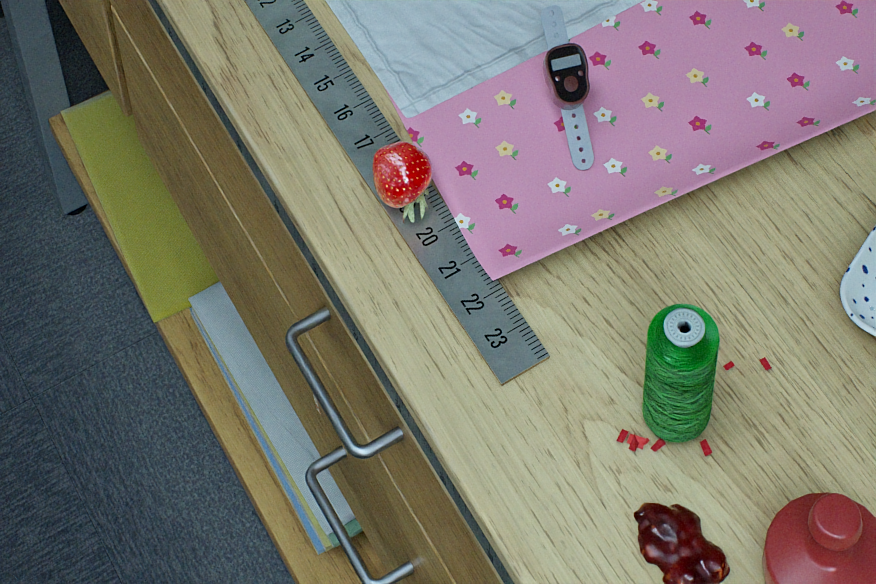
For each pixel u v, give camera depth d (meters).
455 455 1.045
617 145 1.161
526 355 1.076
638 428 1.050
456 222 1.129
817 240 1.116
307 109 1.185
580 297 1.100
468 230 1.125
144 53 1.449
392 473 1.245
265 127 1.178
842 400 1.056
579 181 1.146
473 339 1.083
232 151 1.308
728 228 1.124
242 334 1.968
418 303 1.101
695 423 1.027
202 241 1.524
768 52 1.198
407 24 1.220
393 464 1.233
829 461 1.035
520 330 1.085
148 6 1.373
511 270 1.096
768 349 1.076
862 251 1.087
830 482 1.027
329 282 1.125
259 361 1.948
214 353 1.994
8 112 2.419
